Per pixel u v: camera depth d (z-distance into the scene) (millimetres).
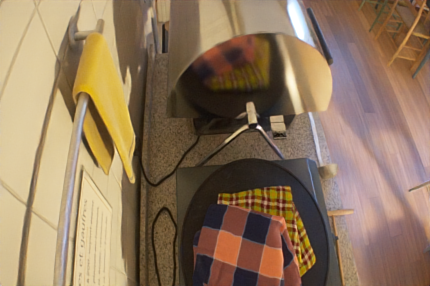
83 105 259
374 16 2907
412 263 1585
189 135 845
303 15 518
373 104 2217
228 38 439
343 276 684
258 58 479
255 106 587
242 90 542
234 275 506
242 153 834
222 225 541
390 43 2697
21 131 198
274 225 521
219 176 628
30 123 214
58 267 186
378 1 2910
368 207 1764
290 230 551
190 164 802
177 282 650
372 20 2854
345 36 2614
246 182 627
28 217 201
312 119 890
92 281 332
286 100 583
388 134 2083
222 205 564
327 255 562
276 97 571
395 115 2193
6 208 169
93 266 342
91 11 378
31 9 206
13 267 168
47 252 229
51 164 254
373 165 1927
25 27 199
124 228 551
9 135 179
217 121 651
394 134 2091
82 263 306
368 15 2891
